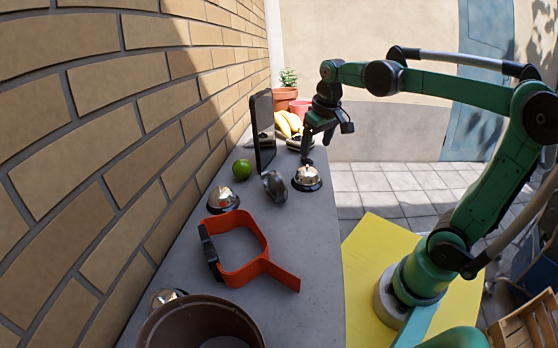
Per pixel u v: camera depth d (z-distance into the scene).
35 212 0.128
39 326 0.086
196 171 0.510
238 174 0.547
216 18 0.566
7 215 0.093
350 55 1.403
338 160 1.876
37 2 0.091
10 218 0.096
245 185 0.553
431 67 1.255
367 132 1.683
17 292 0.079
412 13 1.086
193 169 0.491
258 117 0.527
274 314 0.249
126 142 0.278
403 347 0.161
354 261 0.404
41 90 0.133
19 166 0.113
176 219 0.412
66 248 0.161
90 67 0.195
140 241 0.298
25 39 0.095
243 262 0.341
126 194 0.276
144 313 0.243
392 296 0.271
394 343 0.175
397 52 0.231
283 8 1.320
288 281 0.278
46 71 0.135
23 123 0.116
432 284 0.193
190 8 0.414
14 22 0.074
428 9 1.019
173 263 0.341
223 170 0.634
